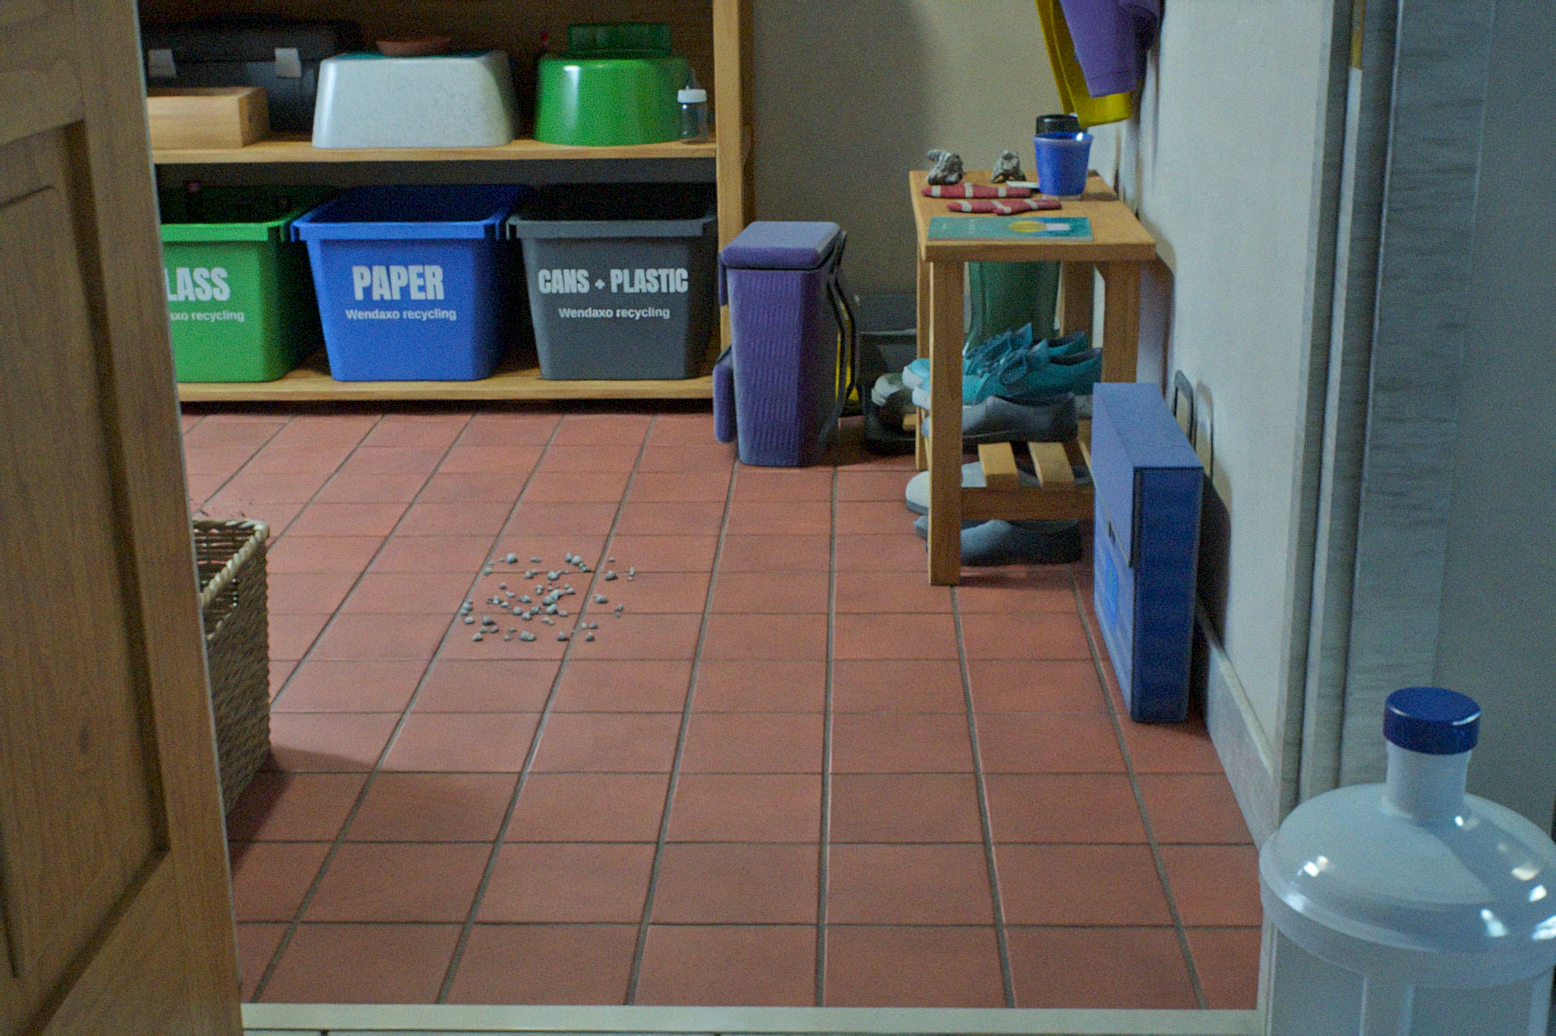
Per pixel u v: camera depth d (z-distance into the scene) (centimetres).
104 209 127.0
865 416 330.0
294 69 351.5
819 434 309.0
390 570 267.8
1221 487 212.8
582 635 243.8
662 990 165.9
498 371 353.7
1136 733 213.7
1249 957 169.5
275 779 206.0
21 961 115.5
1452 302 134.0
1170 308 246.8
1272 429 186.7
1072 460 307.0
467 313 341.8
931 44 370.4
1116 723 216.7
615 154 328.8
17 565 114.8
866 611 250.2
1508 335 135.9
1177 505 208.1
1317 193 137.9
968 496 256.1
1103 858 186.8
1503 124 131.7
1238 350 203.1
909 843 190.6
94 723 126.3
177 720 140.3
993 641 239.8
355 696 226.7
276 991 166.6
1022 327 322.9
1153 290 260.7
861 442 324.5
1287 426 180.2
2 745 112.7
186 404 354.9
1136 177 276.1
